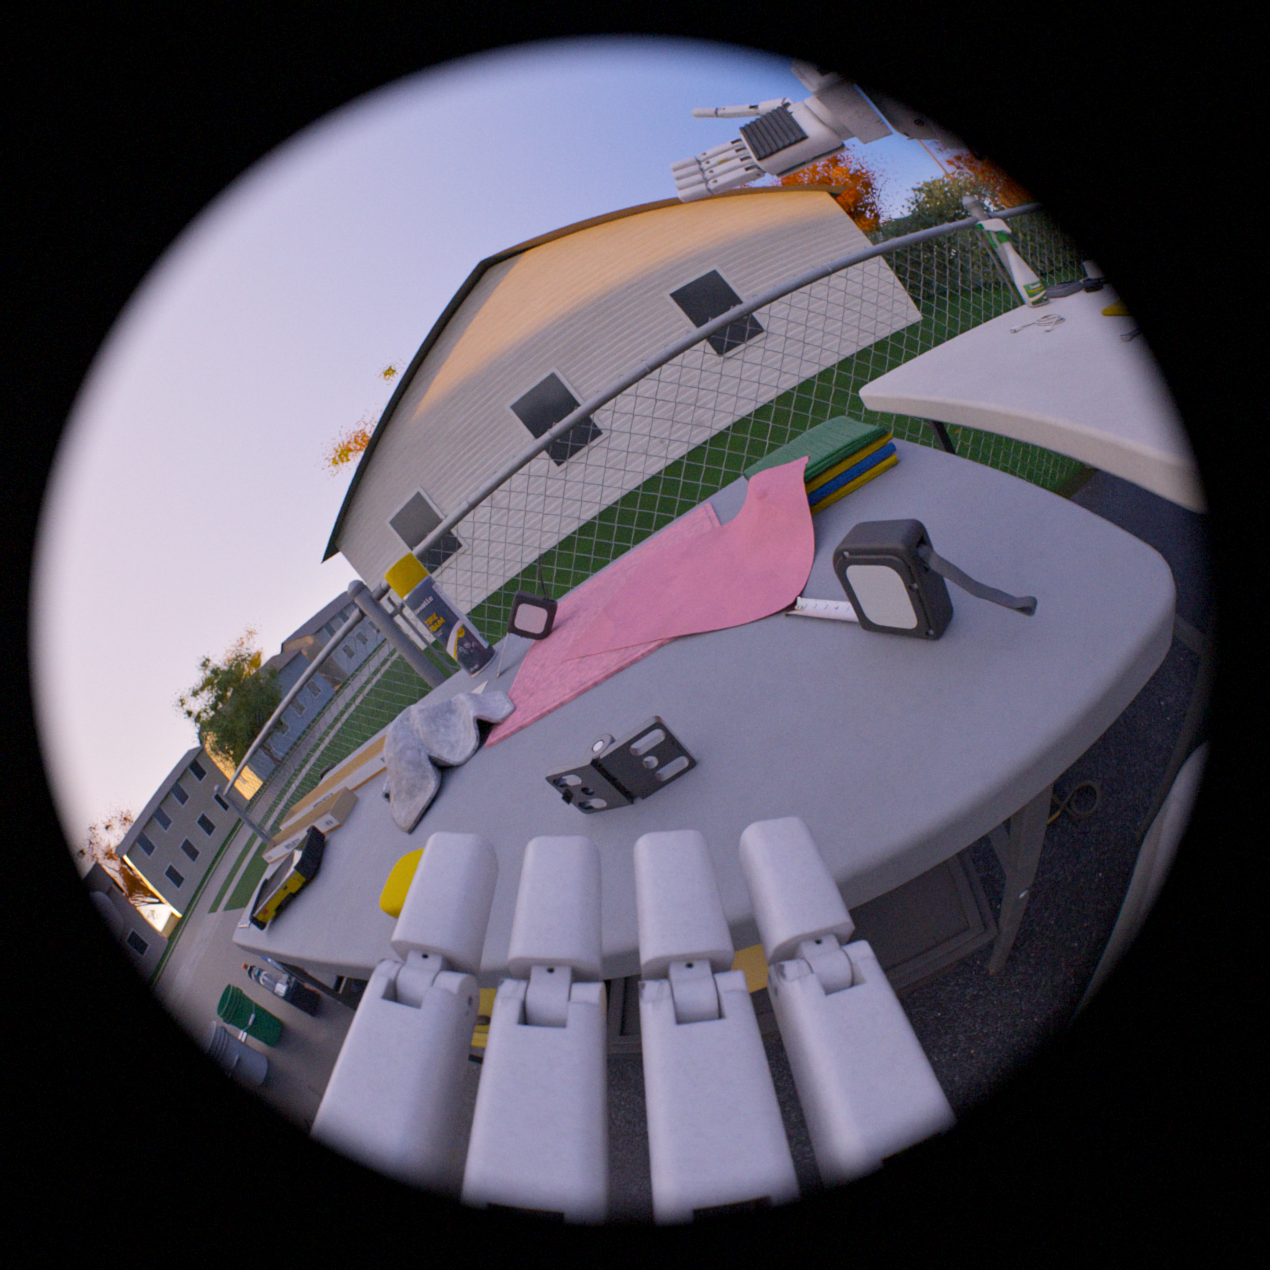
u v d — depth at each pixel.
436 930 0.057
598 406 1.105
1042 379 0.287
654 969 0.056
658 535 0.714
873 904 0.465
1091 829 0.416
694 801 0.241
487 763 0.455
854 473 0.397
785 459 0.466
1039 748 0.122
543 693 0.497
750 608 0.365
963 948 0.318
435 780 0.470
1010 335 0.439
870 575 0.214
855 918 0.466
